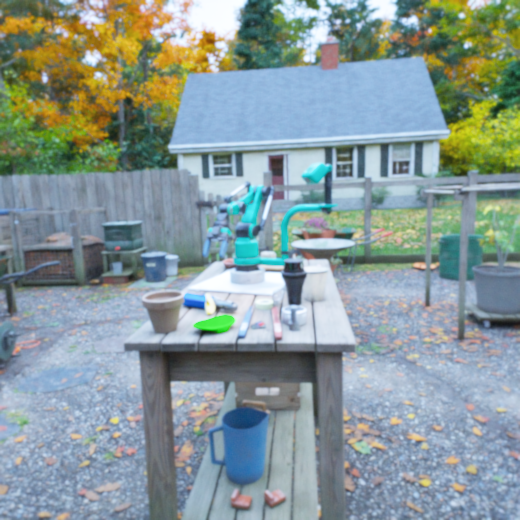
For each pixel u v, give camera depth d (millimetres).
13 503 1804
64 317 4352
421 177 18489
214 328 1155
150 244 6769
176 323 1204
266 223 6520
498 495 1740
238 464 1414
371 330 3579
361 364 2943
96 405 2540
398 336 3459
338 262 4481
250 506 1334
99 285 5748
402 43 37323
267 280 1761
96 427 2306
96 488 1850
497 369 2823
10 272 4547
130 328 3902
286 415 1831
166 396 1185
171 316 1180
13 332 3273
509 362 2918
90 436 2214
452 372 2795
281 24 40295
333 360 1102
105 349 3402
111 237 5908
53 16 27100
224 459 1586
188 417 2360
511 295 3518
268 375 1169
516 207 15918
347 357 3056
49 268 5813
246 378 1178
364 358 3043
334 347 1077
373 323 3780
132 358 3207
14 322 4271
